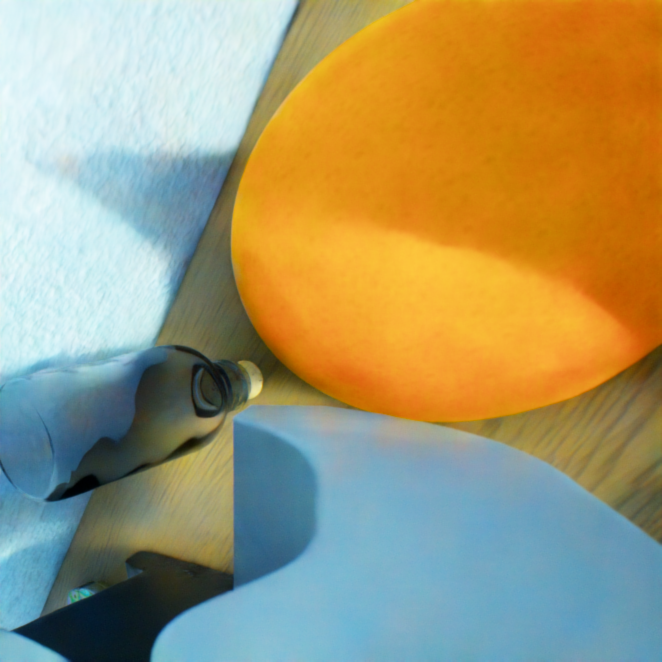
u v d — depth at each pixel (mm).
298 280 133
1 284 202
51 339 235
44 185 184
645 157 101
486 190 107
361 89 120
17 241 194
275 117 144
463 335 118
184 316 251
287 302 139
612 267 107
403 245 115
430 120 110
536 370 121
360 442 54
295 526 57
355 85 122
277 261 137
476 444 52
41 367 244
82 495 342
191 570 272
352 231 120
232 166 216
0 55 151
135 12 162
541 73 104
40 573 385
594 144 101
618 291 109
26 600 404
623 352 120
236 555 81
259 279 145
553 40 105
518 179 105
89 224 205
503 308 113
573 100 102
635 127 101
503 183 106
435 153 110
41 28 152
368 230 118
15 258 198
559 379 124
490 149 106
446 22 115
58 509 338
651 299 111
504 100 105
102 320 244
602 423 151
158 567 285
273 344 156
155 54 174
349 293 125
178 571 276
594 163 102
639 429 146
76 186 191
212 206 233
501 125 105
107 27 161
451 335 119
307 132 128
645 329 116
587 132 102
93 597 264
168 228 228
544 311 112
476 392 129
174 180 212
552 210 104
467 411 137
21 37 151
